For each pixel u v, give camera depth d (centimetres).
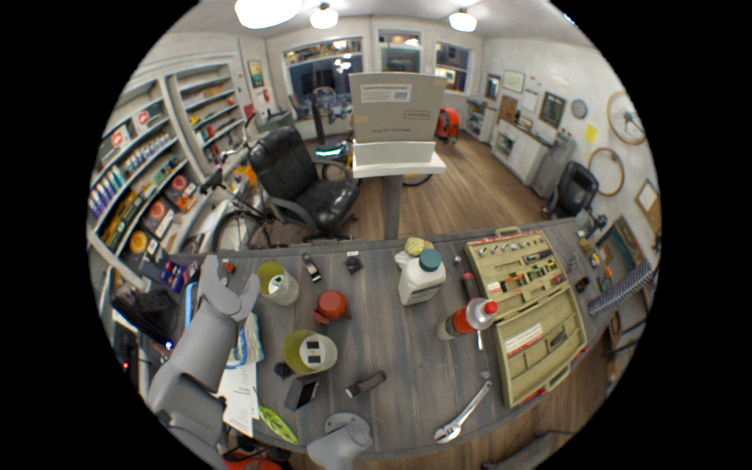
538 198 204.4
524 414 42.5
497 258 47.0
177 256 54.8
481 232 57.9
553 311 32.4
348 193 128.5
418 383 29.6
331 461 8.7
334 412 24.9
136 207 40.6
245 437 33.7
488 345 33.1
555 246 49.8
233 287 46.6
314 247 57.2
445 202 198.3
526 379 22.4
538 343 27.1
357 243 57.7
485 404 21.9
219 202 142.2
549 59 74.0
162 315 31.6
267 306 43.3
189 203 92.7
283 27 138.0
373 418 24.0
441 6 93.9
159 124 44.6
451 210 189.2
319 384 29.9
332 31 192.2
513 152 229.3
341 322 41.2
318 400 26.8
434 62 260.1
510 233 56.6
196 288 44.4
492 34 138.6
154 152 49.2
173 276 45.1
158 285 41.1
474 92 311.5
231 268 50.0
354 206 199.3
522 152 206.7
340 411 25.2
